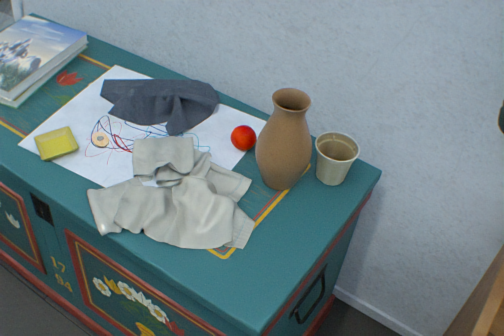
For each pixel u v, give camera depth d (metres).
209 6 1.302
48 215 1.233
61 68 1.408
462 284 1.377
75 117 1.282
